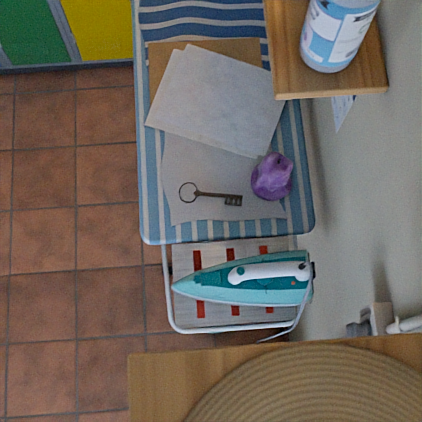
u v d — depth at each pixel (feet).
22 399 6.601
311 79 2.789
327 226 4.267
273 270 3.698
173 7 4.789
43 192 7.334
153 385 1.875
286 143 4.430
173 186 4.327
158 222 4.249
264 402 1.818
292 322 4.076
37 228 7.198
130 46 7.330
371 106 3.072
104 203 7.298
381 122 2.932
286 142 4.432
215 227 4.236
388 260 2.966
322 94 2.799
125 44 7.280
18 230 7.192
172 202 4.290
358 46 2.649
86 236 7.164
